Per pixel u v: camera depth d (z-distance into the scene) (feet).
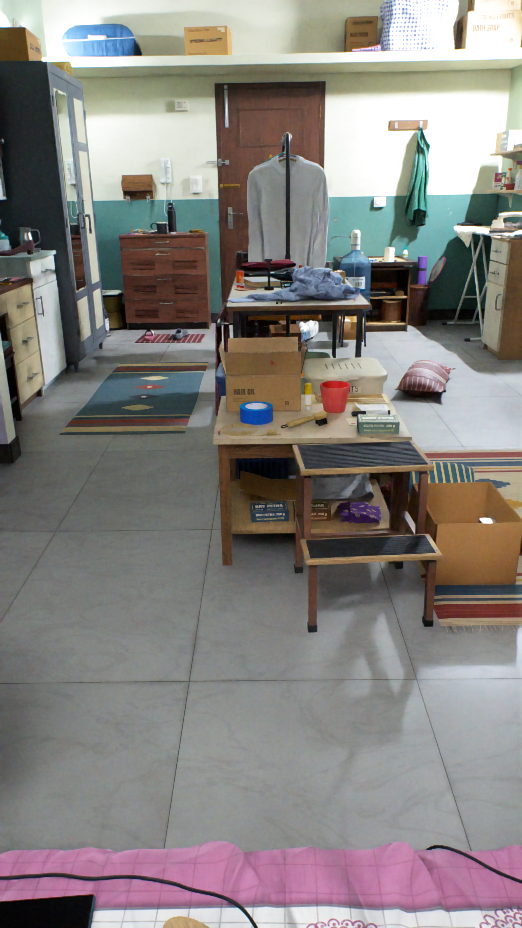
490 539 7.352
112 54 18.962
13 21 17.567
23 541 8.680
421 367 14.845
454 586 7.513
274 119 20.879
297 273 10.532
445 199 21.642
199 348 19.292
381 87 20.575
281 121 20.897
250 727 5.604
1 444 11.102
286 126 20.943
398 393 14.706
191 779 5.121
